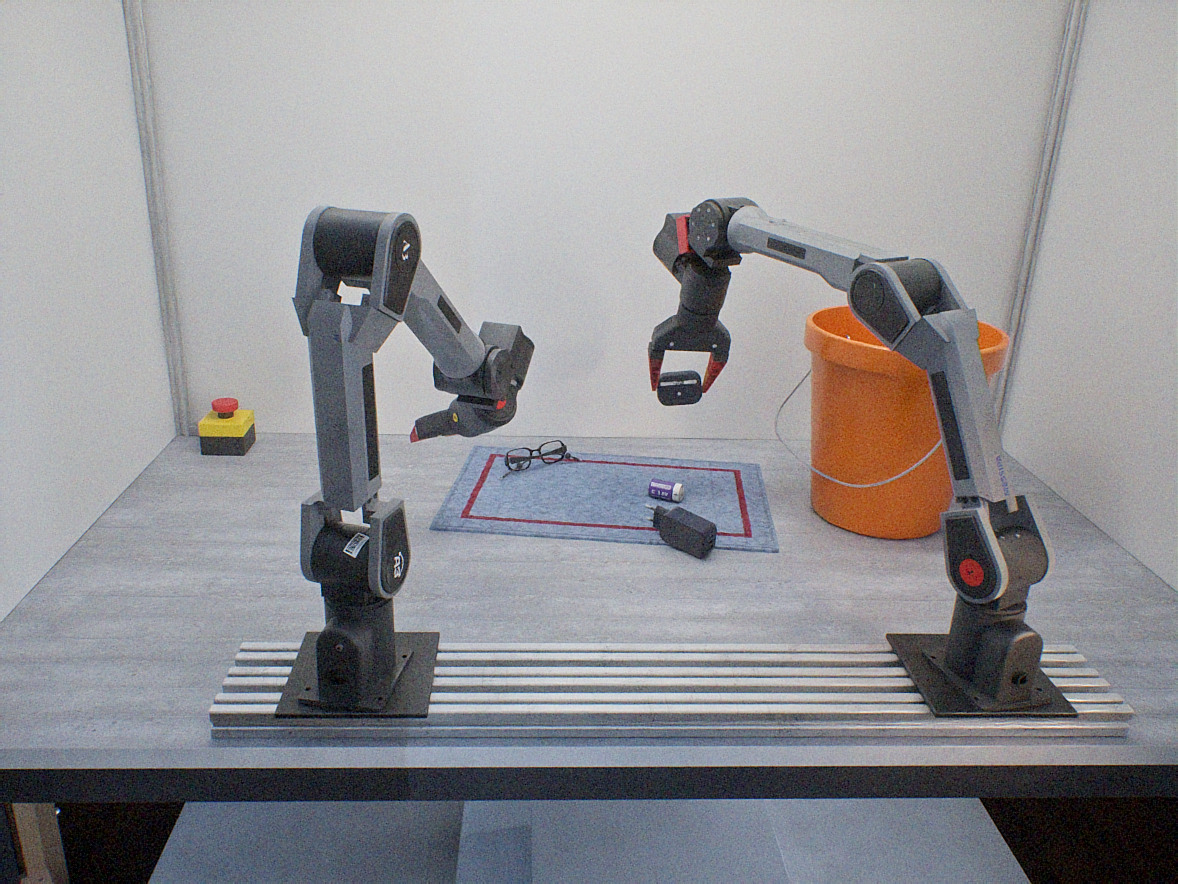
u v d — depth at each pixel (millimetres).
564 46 1439
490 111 1468
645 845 1423
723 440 1670
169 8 1398
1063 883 1848
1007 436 1654
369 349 826
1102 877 1864
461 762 911
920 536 1335
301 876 1506
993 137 1513
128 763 895
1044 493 1500
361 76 1442
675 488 1406
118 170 1369
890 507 1307
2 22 1062
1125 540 1327
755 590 1193
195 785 920
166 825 1915
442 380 1073
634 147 1495
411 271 838
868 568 1255
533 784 936
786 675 979
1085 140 1435
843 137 1503
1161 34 1266
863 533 1337
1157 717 979
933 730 936
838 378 1277
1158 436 1261
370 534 861
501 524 1332
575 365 1618
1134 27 1322
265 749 896
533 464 1534
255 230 1516
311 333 808
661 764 922
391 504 881
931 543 1328
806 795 955
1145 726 965
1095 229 1406
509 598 1157
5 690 962
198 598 1135
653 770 936
